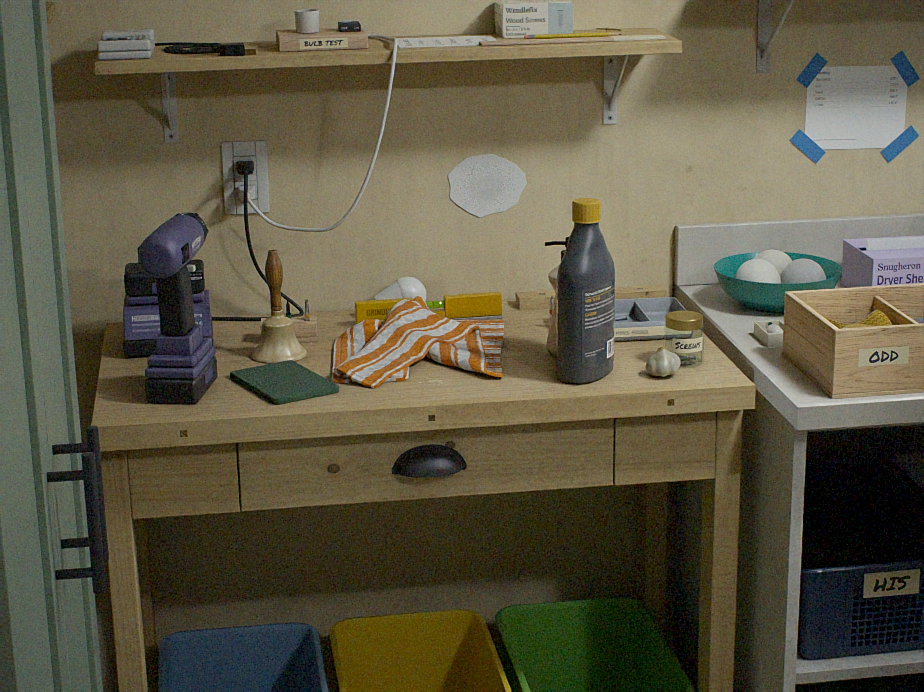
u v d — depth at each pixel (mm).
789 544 2453
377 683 2953
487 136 2822
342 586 3010
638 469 2512
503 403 2411
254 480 2433
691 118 2862
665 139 2866
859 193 2941
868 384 2367
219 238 2806
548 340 2591
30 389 1548
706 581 2611
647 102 2844
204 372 2448
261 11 2714
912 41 2879
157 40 2703
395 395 2441
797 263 2758
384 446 2446
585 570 3068
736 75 2852
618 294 2857
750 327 2690
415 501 2984
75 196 2754
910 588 2541
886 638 2572
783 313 2760
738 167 2898
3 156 1482
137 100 2725
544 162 2848
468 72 2788
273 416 2368
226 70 2732
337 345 2653
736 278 2765
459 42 2663
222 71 2731
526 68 2799
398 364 2531
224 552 2961
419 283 2807
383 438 2443
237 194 2783
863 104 2896
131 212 2774
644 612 2931
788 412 2386
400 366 2523
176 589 2967
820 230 2930
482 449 2469
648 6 2799
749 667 2677
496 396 2430
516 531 3027
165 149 2753
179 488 2420
